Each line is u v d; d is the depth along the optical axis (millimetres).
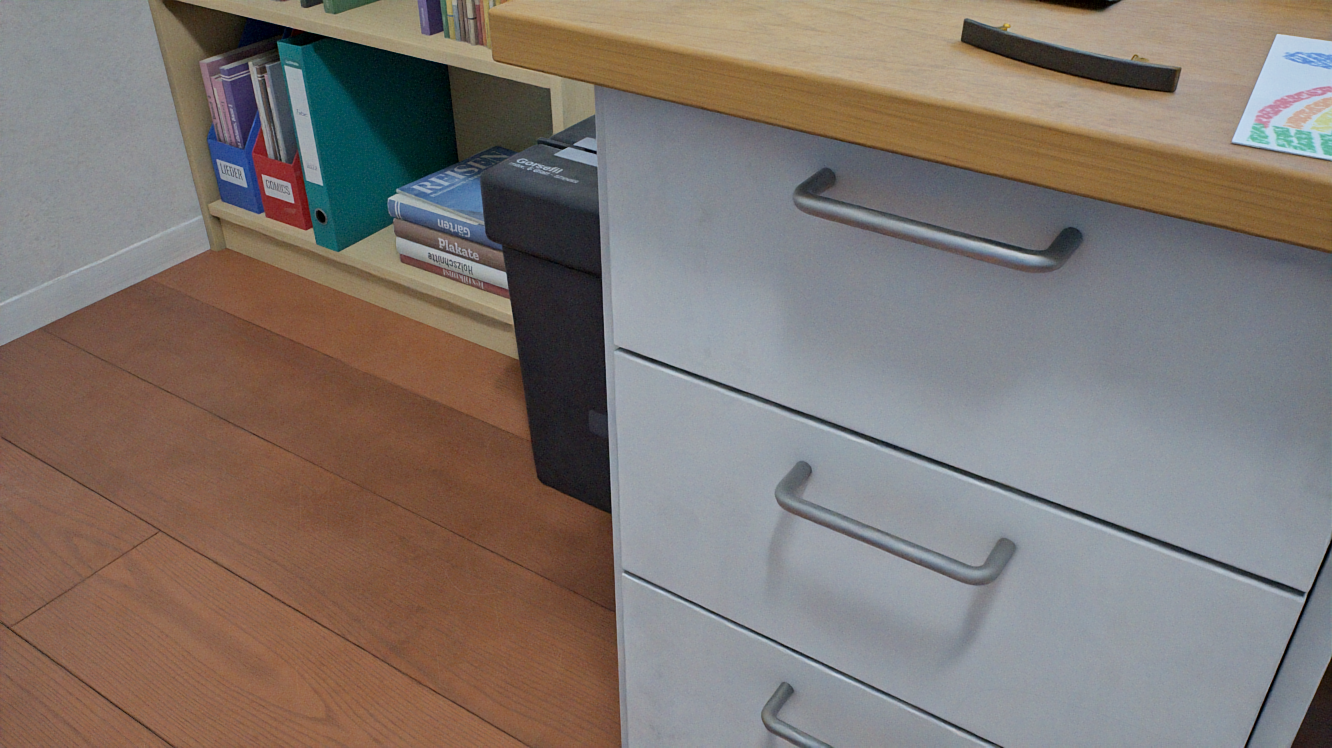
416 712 1135
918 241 504
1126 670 596
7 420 1555
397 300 1772
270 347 1707
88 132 1736
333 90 1666
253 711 1137
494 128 1858
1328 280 451
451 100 1882
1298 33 531
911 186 535
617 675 1173
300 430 1531
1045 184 454
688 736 853
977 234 527
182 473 1456
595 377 1268
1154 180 429
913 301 563
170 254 1914
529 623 1234
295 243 1827
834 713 745
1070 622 602
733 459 687
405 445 1502
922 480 613
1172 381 507
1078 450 550
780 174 573
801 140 556
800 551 692
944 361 570
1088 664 608
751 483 688
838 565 679
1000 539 601
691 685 820
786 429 651
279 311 1796
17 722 1128
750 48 518
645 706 866
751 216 595
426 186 1702
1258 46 516
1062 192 495
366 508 1396
